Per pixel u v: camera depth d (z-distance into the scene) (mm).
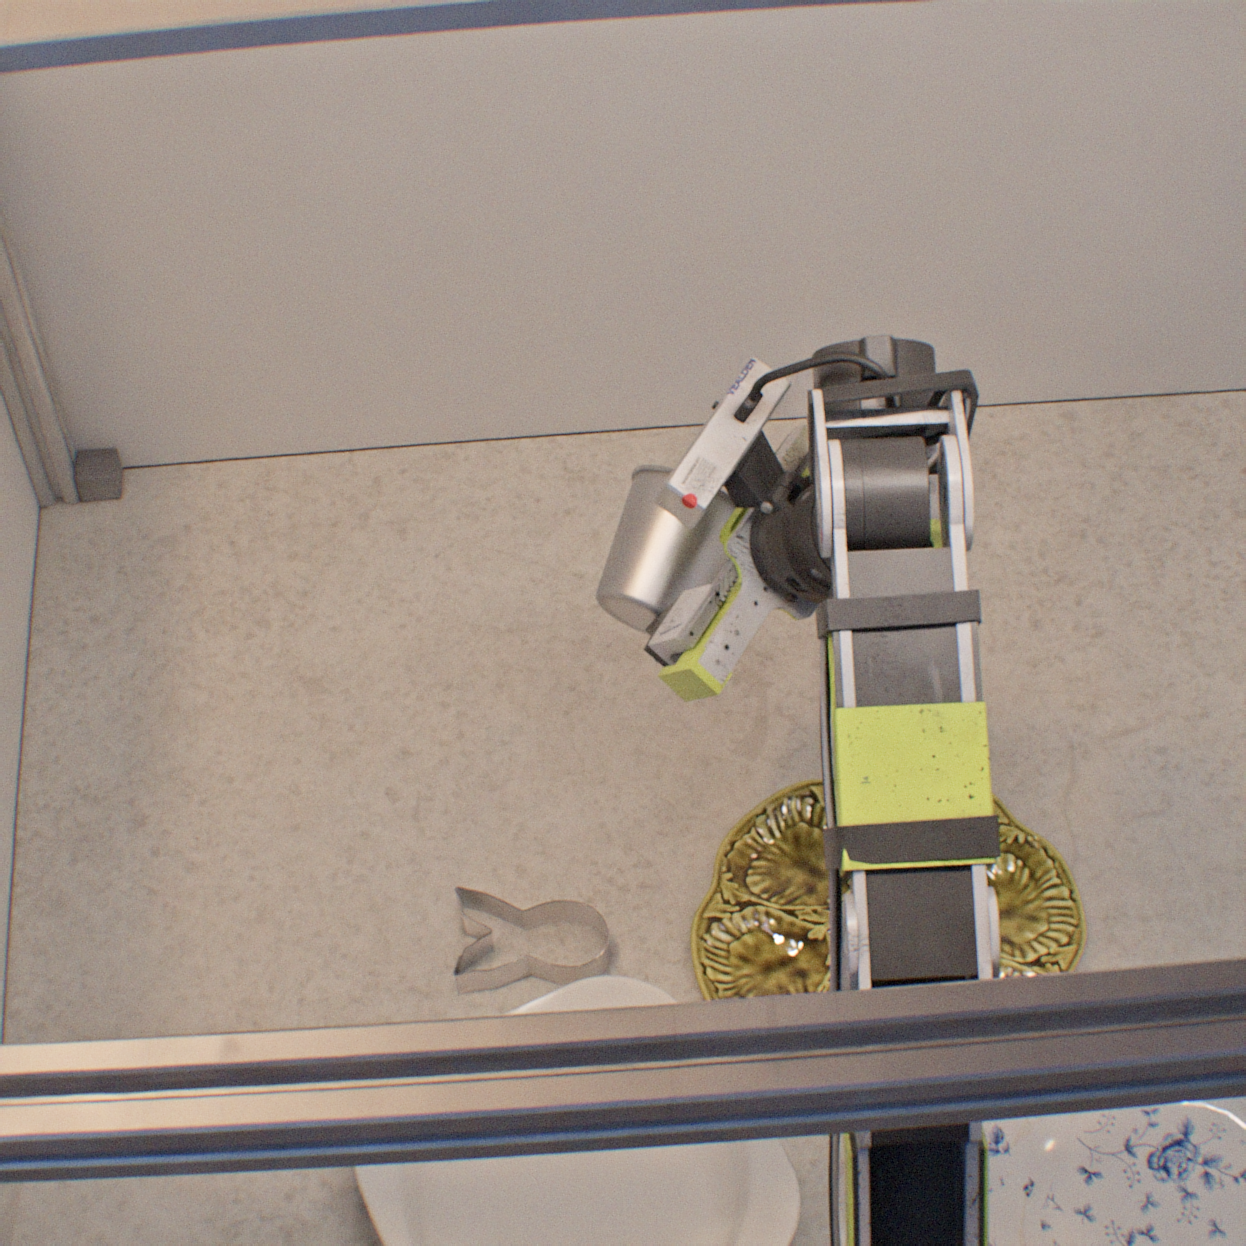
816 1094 721
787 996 736
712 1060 733
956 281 1826
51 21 947
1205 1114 1609
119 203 1712
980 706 1251
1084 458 1906
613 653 1825
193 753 1791
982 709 1250
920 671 1258
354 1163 740
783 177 1735
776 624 1834
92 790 1777
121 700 1817
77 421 1885
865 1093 723
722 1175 1591
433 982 1689
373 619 1848
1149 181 1755
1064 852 1726
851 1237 1312
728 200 1749
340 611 1852
